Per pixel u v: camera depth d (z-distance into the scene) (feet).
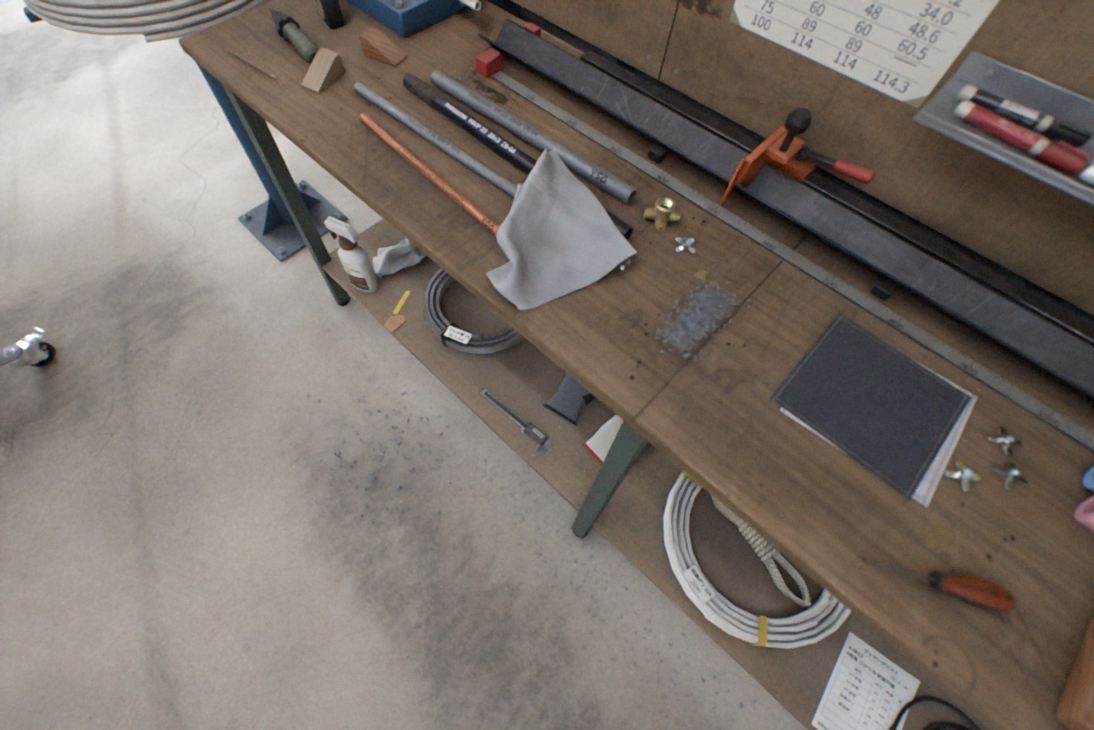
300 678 3.974
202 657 4.031
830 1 2.188
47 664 3.990
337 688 3.946
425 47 3.256
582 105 2.995
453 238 2.474
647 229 2.525
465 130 2.843
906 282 2.362
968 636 1.671
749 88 2.667
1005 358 2.195
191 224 6.250
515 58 3.098
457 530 4.538
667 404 2.061
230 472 4.757
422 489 4.711
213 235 6.170
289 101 2.965
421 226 2.508
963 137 1.858
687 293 2.336
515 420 4.299
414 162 2.669
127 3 3.339
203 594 4.251
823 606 3.508
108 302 5.666
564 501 4.680
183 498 4.633
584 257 2.394
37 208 6.334
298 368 5.304
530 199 2.441
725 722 3.883
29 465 4.756
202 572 4.333
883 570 1.766
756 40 2.497
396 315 4.810
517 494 4.704
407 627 4.158
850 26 2.193
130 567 4.342
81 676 3.955
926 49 2.064
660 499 4.006
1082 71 1.804
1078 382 2.117
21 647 4.042
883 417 2.041
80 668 3.981
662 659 4.079
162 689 3.923
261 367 5.302
